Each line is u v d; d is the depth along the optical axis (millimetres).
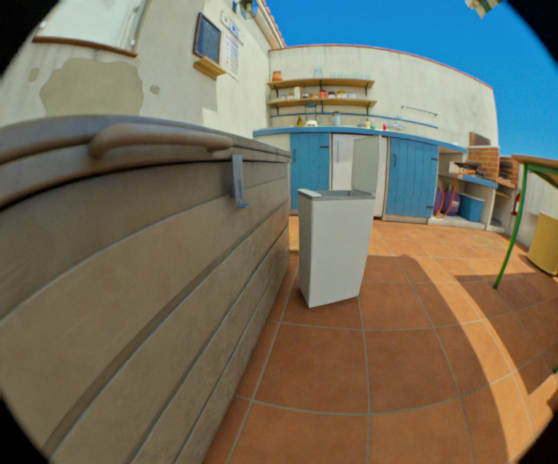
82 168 68
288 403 333
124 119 91
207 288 254
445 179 1787
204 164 233
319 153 1583
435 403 230
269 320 618
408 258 965
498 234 1217
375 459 155
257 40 1314
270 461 187
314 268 602
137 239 136
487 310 434
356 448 196
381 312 605
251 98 1486
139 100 460
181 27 445
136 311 130
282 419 291
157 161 140
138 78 404
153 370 134
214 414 231
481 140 1312
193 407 182
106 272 102
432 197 1430
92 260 89
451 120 1437
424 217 1528
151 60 415
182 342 191
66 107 177
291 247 1192
